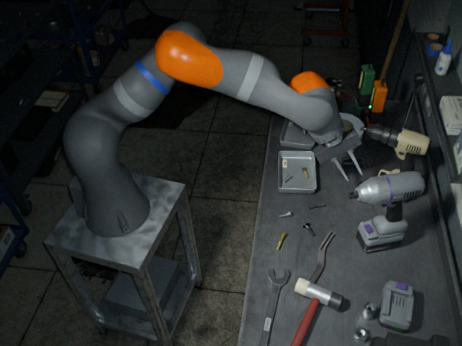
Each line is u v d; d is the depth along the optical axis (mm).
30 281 2321
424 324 1133
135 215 1578
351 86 3388
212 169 2834
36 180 2841
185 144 3014
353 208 1408
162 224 1608
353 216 1386
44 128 2888
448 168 1015
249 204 2616
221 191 2699
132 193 1551
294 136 1659
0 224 2381
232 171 2813
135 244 1552
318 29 3730
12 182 2384
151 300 1644
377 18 2926
